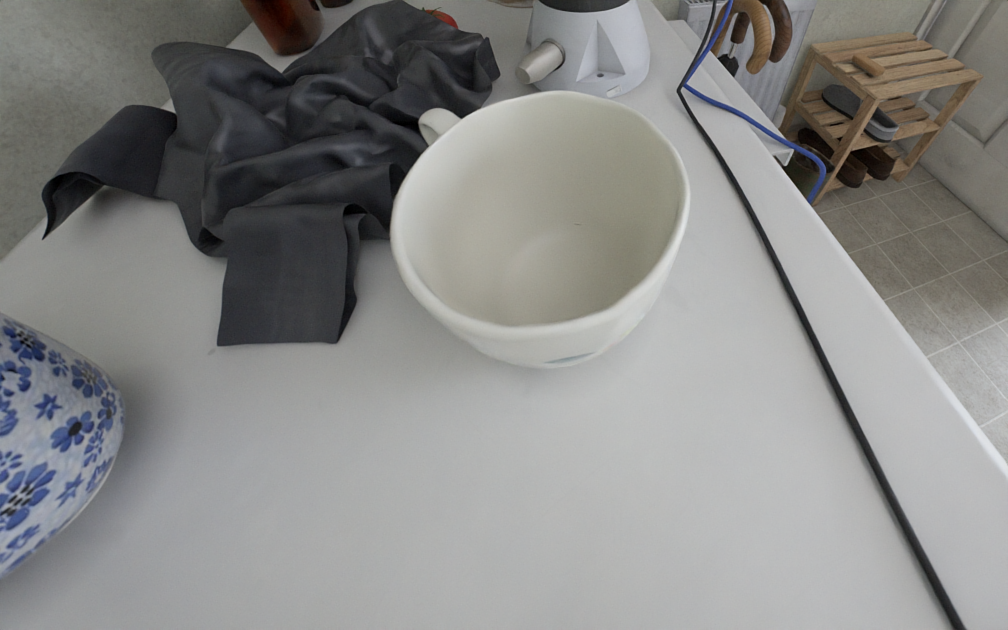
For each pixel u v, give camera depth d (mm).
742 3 507
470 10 479
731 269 218
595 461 149
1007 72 1092
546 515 136
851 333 191
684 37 476
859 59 1020
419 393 165
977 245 1147
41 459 107
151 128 243
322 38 415
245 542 126
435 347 180
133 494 133
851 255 1117
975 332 943
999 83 1117
